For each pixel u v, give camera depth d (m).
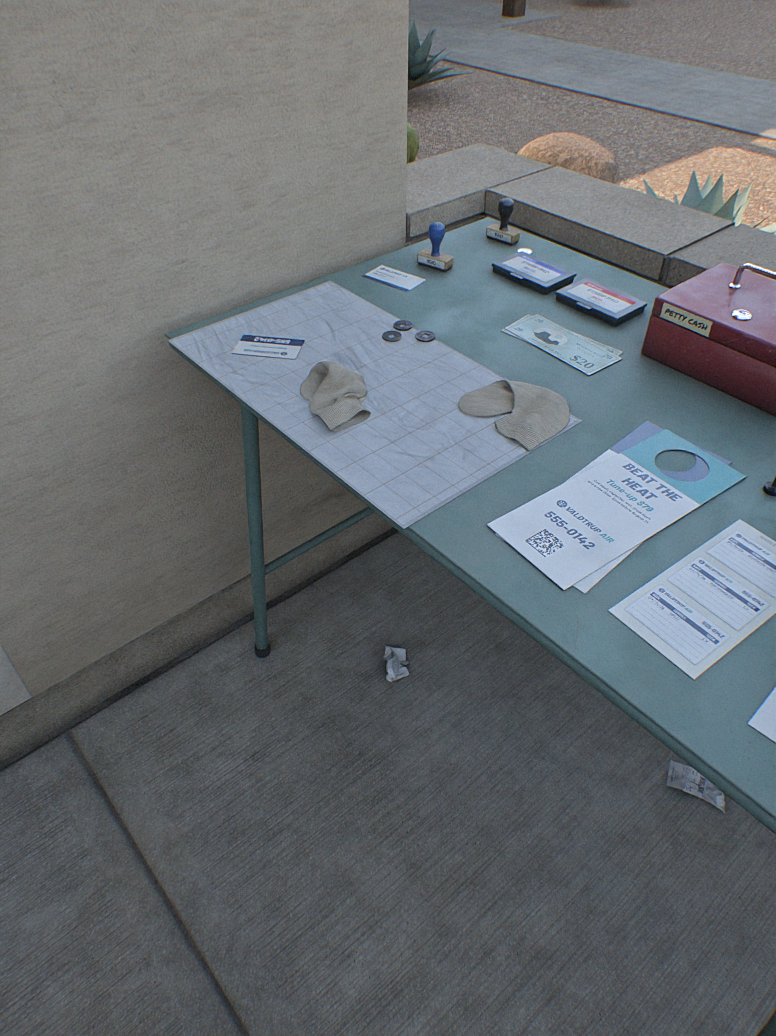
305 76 1.020
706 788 1.280
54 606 1.215
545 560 0.700
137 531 1.248
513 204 1.217
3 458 1.021
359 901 1.149
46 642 1.244
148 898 1.154
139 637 1.385
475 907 1.142
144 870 1.187
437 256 1.168
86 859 1.198
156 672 1.470
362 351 0.989
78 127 0.867
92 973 1.078
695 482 0.783
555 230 1.285
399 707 1.406
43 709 1.329
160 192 0.971
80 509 1.149
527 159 1.489
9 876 1.179
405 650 1.492
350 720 1.385
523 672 1.464
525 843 1.215
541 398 0.879
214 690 1.435
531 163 1.471
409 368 0.957
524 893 1.157
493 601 0.676
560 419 0.863
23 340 0.954
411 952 1.097
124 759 1.328
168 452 1.204
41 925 1.126
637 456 0.816
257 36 0.949
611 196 1.335
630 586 0.678
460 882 1.170
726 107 4.481
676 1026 1.027
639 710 0.583
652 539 0.723
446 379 0.937
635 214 1.271
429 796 1.275
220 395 1.214
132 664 1.422
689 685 0.599
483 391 0.910
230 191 1.036
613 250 1.214
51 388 1.014
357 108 1.101
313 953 1.096
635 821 1.241
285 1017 1.037
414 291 1.121
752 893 1.156
